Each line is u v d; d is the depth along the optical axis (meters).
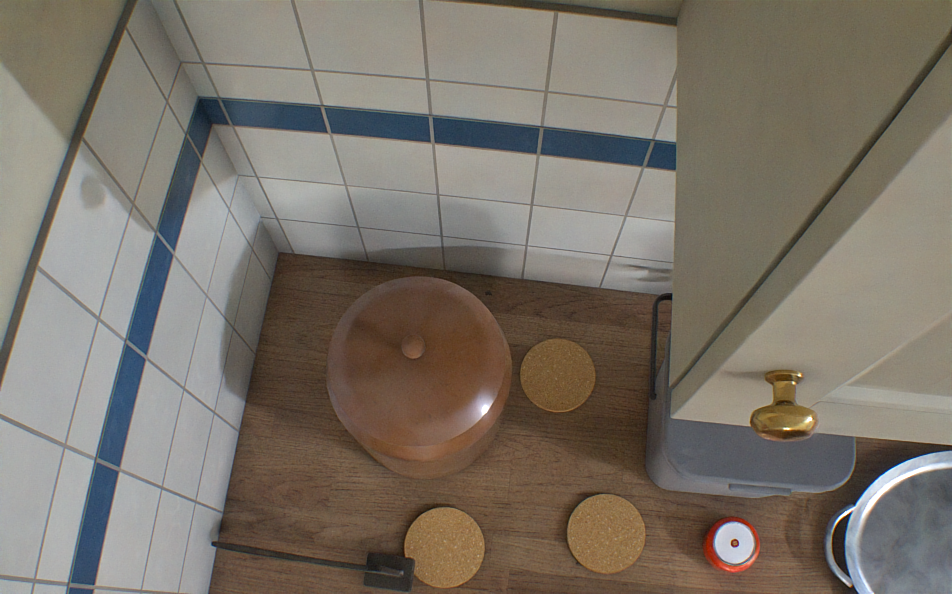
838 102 0.261
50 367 0.566
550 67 0.680
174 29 0.682
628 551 0.978
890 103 0.219
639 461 1.026
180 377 0.823
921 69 0.201
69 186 0.565
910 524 0.988
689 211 0.499
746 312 0.356
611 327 1.092
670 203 0.871
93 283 0.619
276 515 0.999
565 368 1.064
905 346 0.358
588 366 1.065
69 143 0.569
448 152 0.831
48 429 0.569
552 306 1.103
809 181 0.285
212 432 0.936
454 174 0.872
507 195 0.902
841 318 0.317
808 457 0.825
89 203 0.598
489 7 0.619
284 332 1.088
